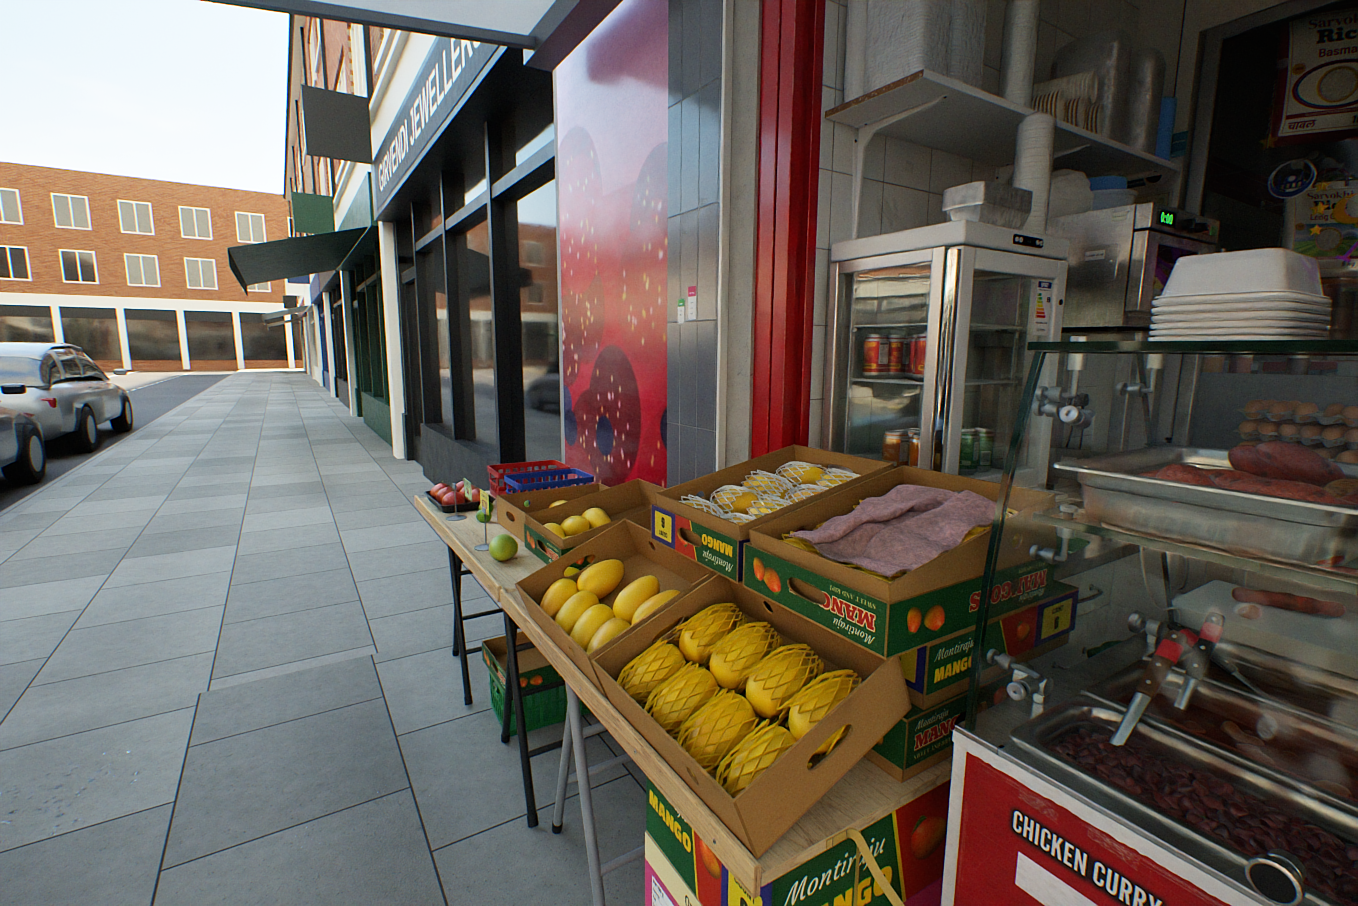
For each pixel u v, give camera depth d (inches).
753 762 31.73
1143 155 75.88
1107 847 25.10
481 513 87.65
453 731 87.33
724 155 69.04
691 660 42.50
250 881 62.58
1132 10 91.85
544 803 73.65
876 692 33.41
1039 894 27.65
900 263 57.98
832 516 46.36
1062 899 26.80
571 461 118.60
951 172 75.39
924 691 35.29
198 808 72.40
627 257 93.80
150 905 59.81
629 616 49.53
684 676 38.71
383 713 91.49
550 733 87.06
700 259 74.63
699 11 71.04
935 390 56.09
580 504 80.49
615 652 42.69
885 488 49.14
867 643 33.88
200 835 68.41
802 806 31.45
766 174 65.45
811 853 31.15
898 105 60.32
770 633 40.95
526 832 69.21
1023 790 27.90
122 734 86.05
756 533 41.71
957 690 37.29
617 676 43.03
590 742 85.14
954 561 35.34
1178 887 23.11
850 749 32.88
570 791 75.68
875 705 33.51
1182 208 91.76
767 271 66.49
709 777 30.51
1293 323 24.12
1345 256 76.84
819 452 57.79
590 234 103.96
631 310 94.03
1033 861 27.77
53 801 73.32
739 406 71.73
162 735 85.90
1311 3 77.99
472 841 67.89
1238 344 22.99
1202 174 88.30
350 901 60.42
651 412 91.29
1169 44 90.09
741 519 46.64
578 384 112.98
